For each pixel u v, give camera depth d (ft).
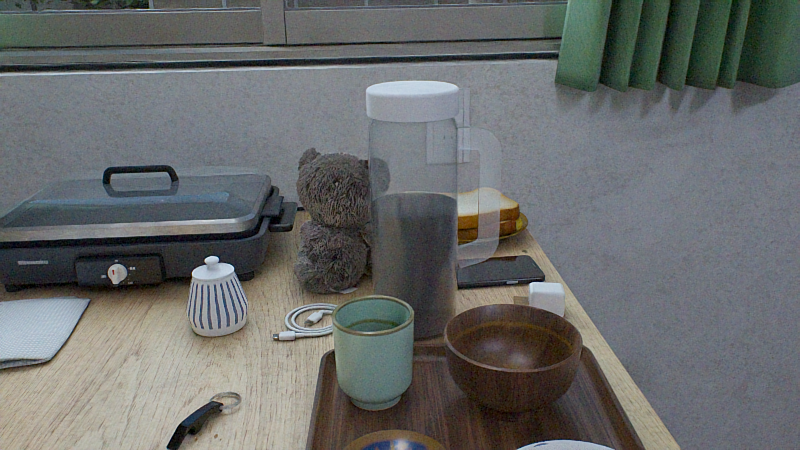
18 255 2.676
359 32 3.589
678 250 3.953
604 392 1.969
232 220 2.730
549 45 3.610
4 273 2.711
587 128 3.671
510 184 3.749
